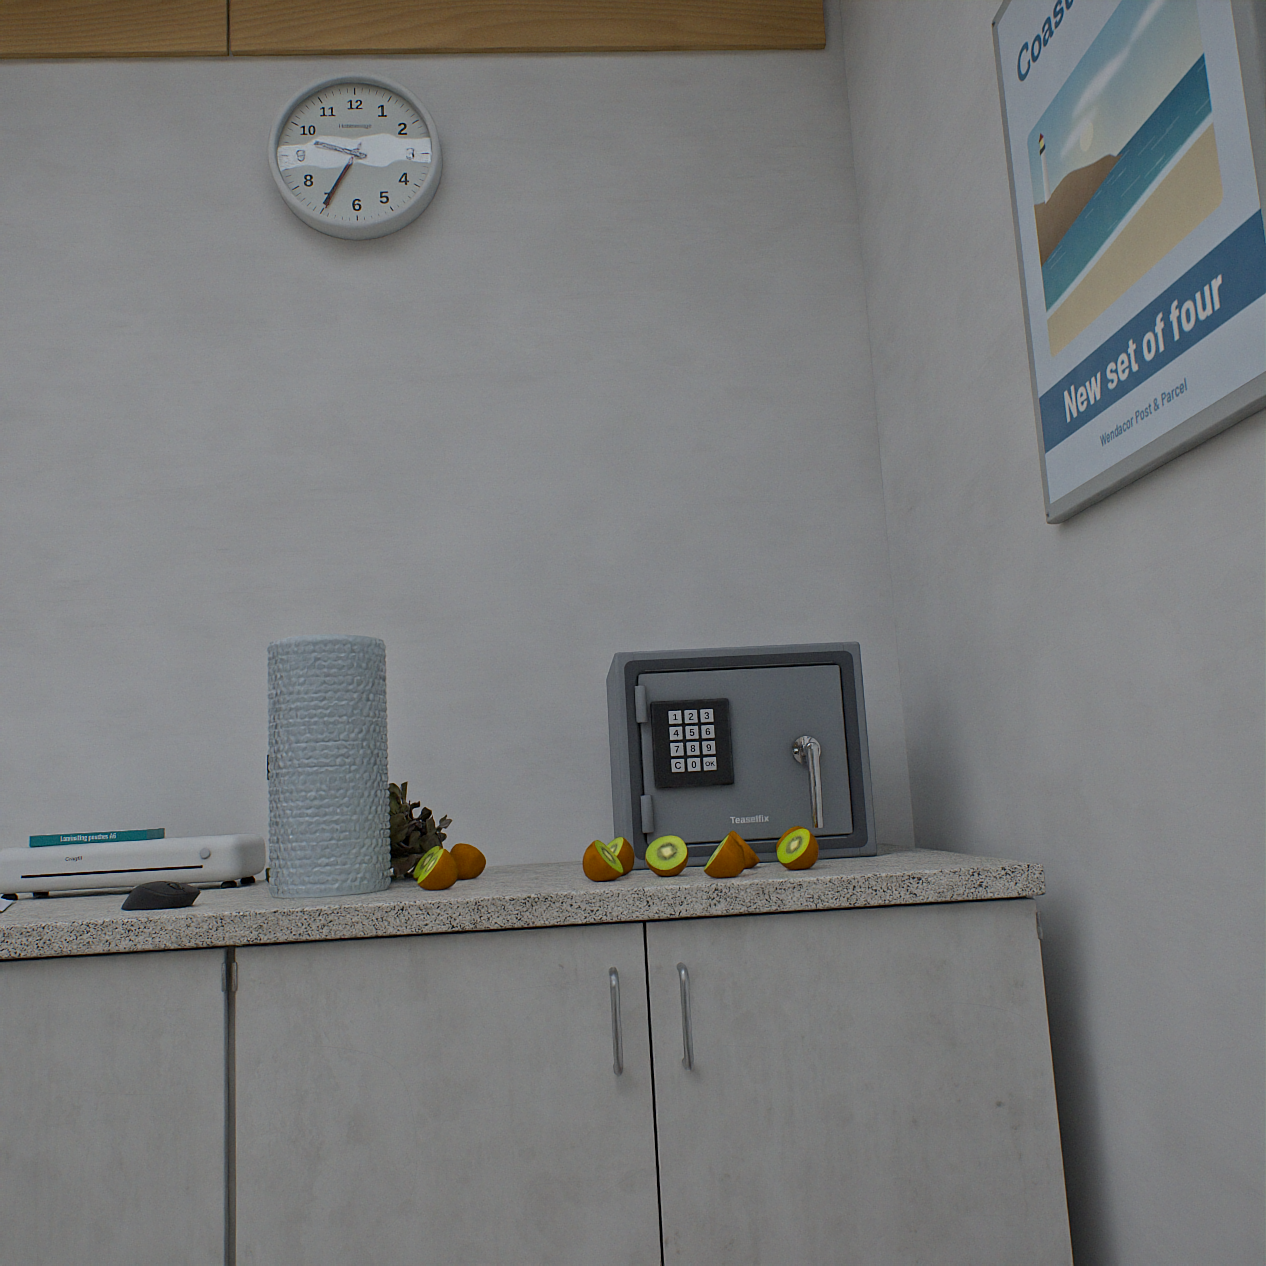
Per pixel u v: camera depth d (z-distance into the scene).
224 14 2.039
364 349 1.978
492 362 1.988
